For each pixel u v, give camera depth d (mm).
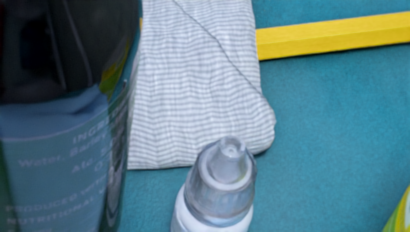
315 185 409
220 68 403
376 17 436
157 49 406
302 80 432
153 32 411
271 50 425
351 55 441
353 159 417
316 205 405
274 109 423
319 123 423
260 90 413
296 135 419
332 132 422
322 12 450
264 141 397
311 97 428
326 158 416
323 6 451
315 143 418
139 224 392
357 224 403
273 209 402
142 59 405
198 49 406
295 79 431
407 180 416
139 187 400
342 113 427
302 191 407
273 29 427
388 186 413
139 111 400
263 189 406
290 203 404
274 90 428
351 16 451
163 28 411
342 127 423
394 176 416
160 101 401
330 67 437
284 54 428
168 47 406
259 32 425
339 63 438
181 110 401
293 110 424
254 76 411
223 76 402
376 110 430
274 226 399
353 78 436
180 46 407
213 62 404
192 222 358
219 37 411
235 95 399
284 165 412
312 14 448
